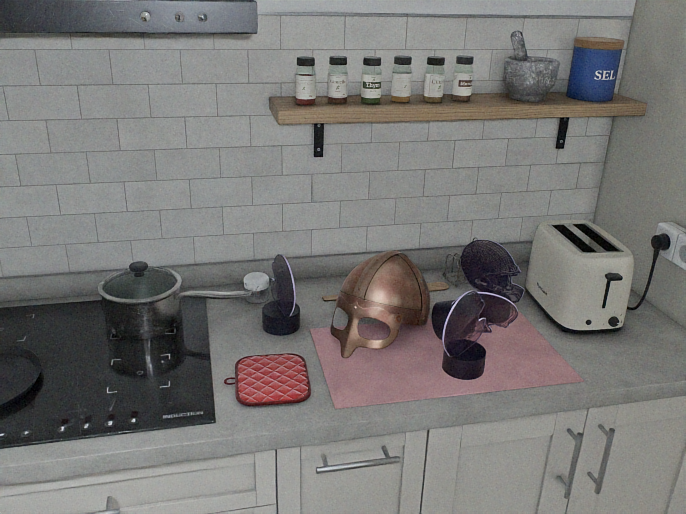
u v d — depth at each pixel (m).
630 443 1.454
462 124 1.694
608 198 1.830
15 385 1.278
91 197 1.557
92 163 1.526
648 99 1.645
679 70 1.535
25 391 1.248
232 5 1.024
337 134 1.630
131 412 1.216
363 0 1.522
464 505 1.415
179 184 1.591
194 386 1.297
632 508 1.546
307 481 1.288
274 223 1.688
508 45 1.636
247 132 1.578
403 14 1.545
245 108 1.554
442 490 1.370
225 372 1.353
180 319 1.514
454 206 1.785
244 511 1.273
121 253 1.629
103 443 1.148
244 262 1.700
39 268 1.598
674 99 1.557
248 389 1.283
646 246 1.689
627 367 1.412
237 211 1.652
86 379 1.308
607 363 1.424
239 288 1.697
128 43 1.440
